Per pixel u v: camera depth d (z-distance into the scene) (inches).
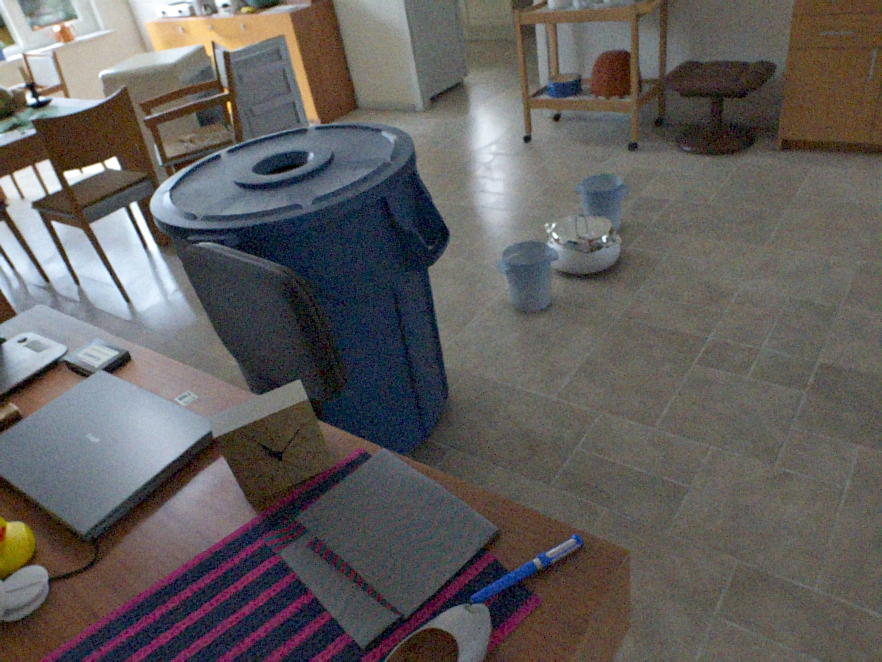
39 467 38.16
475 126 177.09
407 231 64.62
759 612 57.50
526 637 26.15
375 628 27.11
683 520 66.34
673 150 142.65
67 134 109.67
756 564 61.21
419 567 29.27
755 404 77.74
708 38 141.70
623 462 73.77
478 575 28.67
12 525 34.32
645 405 80.54
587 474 73.18
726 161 133.80
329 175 65.03
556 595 27.42
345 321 66.68
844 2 113.98
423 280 75.54
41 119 106.31
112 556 33.00
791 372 81.15
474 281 111.08
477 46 255.02
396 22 185.10
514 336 96.49
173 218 62.28
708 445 73.83
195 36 210.00
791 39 121.41
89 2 241.62
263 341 52.05
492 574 28.60
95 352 48.25
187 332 112.53
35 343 50.72
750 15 134.92
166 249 142.91
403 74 193.48
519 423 81.48
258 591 29.79
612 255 105.21
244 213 59.49
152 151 157.95
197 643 28.14
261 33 192.46
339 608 28.32
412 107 197.59
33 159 120.36
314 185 63.44
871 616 55.70
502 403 84.98
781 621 56.57
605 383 84.96
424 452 80.03
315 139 75.37
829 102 123.36
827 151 130.09
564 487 72.21
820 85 122.71
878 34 113.68
